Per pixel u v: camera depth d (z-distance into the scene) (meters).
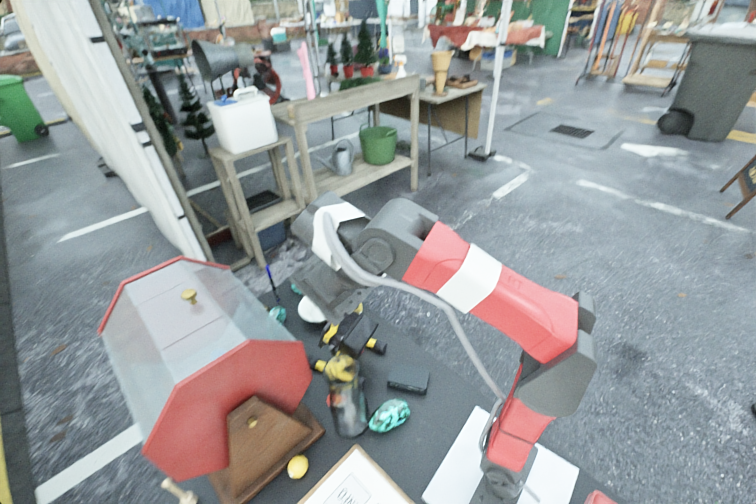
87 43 1.301
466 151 3.664
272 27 13.461
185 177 3.576
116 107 1.451
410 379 0.809
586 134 4.161
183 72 8.046
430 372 0.849
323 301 0.511
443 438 0.723
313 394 0.813
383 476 0.664
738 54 3.337
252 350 0.539
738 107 3.599
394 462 0.689
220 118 1.785
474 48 8.500
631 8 12.182
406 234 0.354
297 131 2.071
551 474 0.651
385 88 2.384
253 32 13.065
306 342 0.935
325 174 2.802
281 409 0.658
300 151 2.158
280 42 10.933
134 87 1.550
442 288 0.373
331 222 0.372
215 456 0.582
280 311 0.956
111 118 1.771
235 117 1.796
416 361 0.876
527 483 0.641
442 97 2.913
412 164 2.961
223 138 1.891
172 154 1.998
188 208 1.947
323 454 0.706
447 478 0.653
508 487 0.544
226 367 0.516
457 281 0.358
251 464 0.621
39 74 9.500
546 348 0.352
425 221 0.388
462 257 0.359
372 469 0.675
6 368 1.738
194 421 0.516
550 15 8.135
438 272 0.359
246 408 0.552
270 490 0.657
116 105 1.440
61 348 1.860
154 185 1.682
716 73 3.520
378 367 0.866
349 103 2.228
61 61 2.269
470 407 0.774
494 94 3.283
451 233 0.380
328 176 2.770
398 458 0.695
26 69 9.400
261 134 1.935
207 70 4.248
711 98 3.645
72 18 1.266
